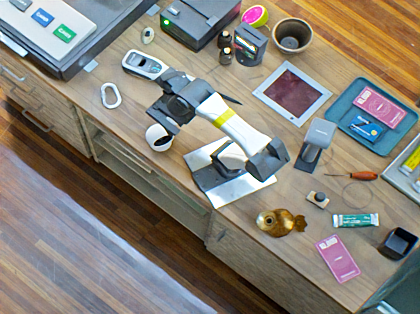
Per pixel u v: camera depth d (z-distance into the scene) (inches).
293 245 100.92
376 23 147.51
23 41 108.16
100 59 110.78
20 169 146.03
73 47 106.54
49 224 142.59
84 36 106.49
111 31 108.09
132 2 108.30
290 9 149.96
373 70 144.94
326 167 103.41
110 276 138.87
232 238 112.05
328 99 106.03
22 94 134.33
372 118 104.51
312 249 100.52
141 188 139.30
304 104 106.01
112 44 111.25
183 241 139.41
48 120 138.06
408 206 100.80
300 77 107.14
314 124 97.59
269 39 109.28
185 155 105.32
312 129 97.47
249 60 108.42
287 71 107.57
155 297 137.05
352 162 103.25
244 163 91.60
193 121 106.99
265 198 103.05
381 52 145.78
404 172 101.63
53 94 115.50
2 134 148.27
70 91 109.86
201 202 115.15
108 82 109.71
